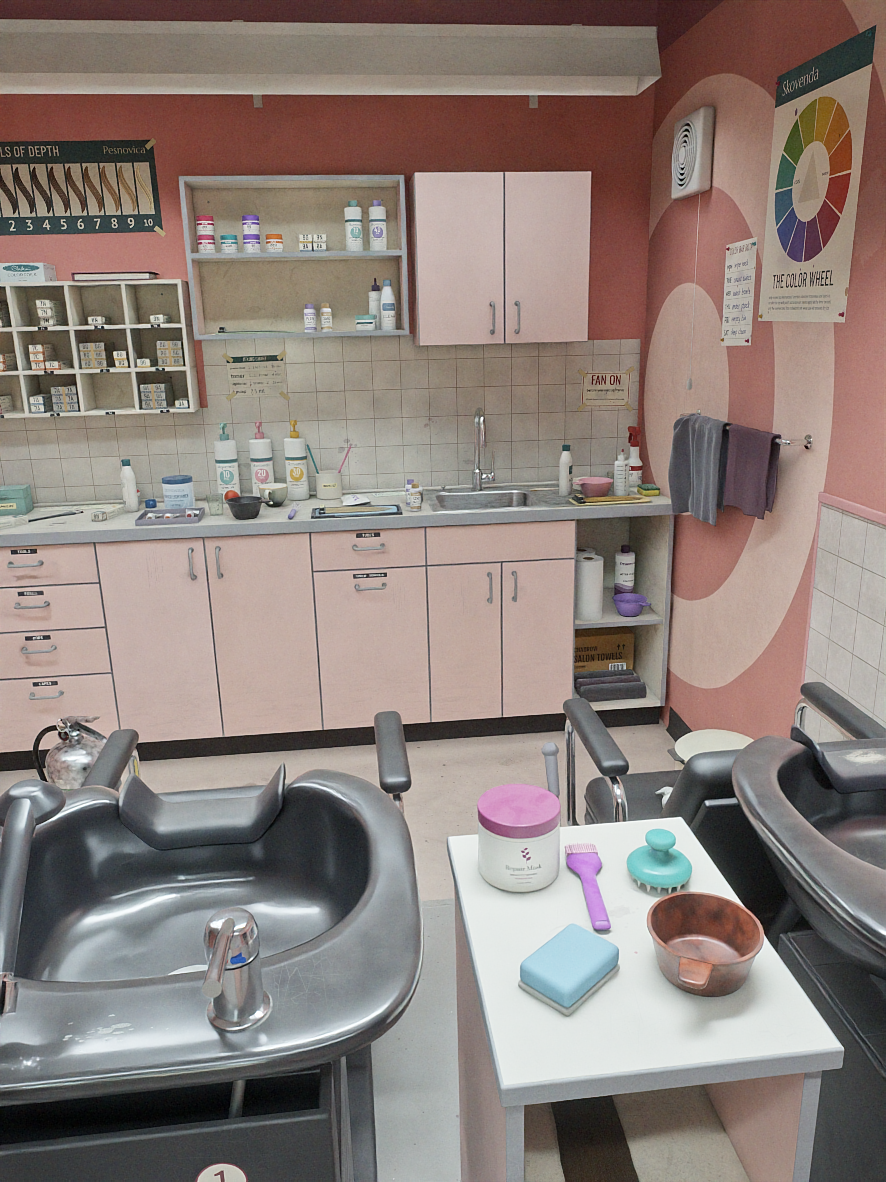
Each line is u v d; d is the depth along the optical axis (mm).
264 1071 787
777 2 2367
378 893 1001
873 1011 1185
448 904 2475
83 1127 883
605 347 3511
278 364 3386
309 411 3448
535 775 3169
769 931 1722
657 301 3368
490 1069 962
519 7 3153
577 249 3183
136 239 3219
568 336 3265
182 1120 895
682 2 2985
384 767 1748
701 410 3013
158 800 1303
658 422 3428
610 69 2635
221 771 3250
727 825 1552
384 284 3240
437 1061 1950
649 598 3527
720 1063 852
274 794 1248
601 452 3626
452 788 3094
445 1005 2110
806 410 2333
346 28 2568
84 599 3076
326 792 1229
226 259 3180
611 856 1181
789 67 2324
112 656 3144
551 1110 1141
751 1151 1033
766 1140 992
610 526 3718
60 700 3166
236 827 1262
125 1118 886
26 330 3100
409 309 3395
